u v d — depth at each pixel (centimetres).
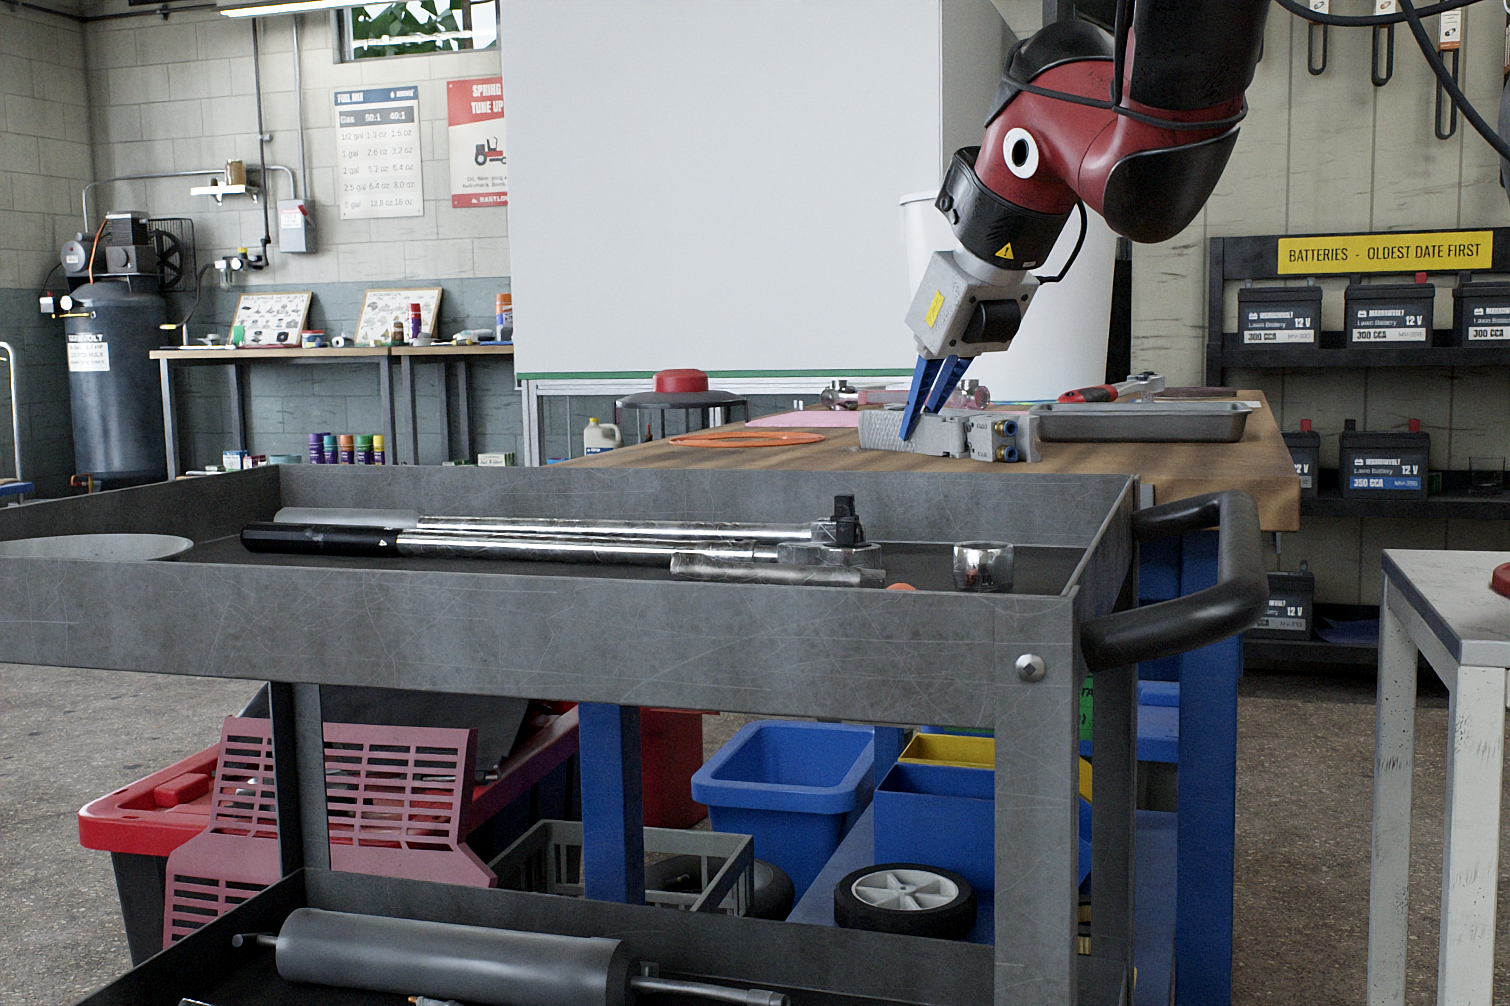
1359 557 382.3
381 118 757.0
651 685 61.4
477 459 764.8
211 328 806.7
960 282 113.3
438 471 113.6
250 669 67.8
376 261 769.0
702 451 132.4
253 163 785.1
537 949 105.1
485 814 185.1
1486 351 334.6
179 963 107.9
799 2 342.4
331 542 101.4
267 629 67.2
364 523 106.8
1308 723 341.0
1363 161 370.3
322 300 782.2
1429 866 252.3
